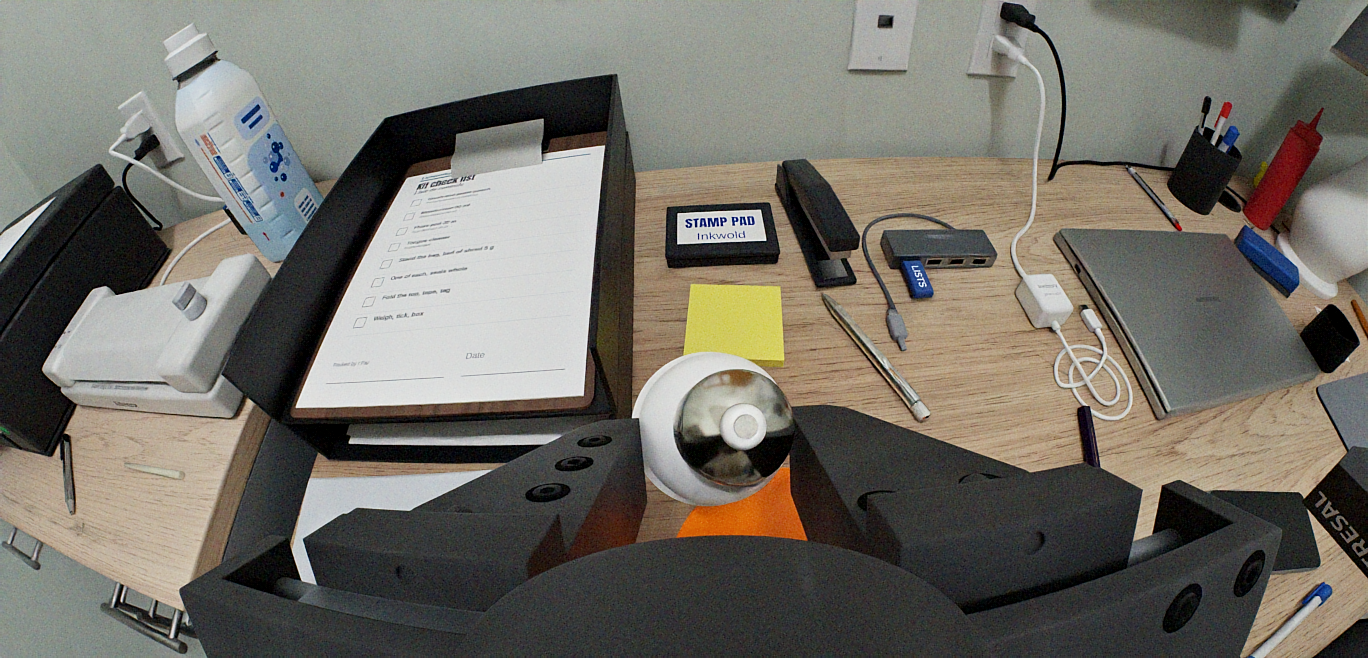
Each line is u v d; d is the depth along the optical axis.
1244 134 0.441
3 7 0.242
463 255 0.377
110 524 0.248
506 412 0.283
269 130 0.367
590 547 0.075
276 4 0.378
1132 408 0.295
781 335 0.374
